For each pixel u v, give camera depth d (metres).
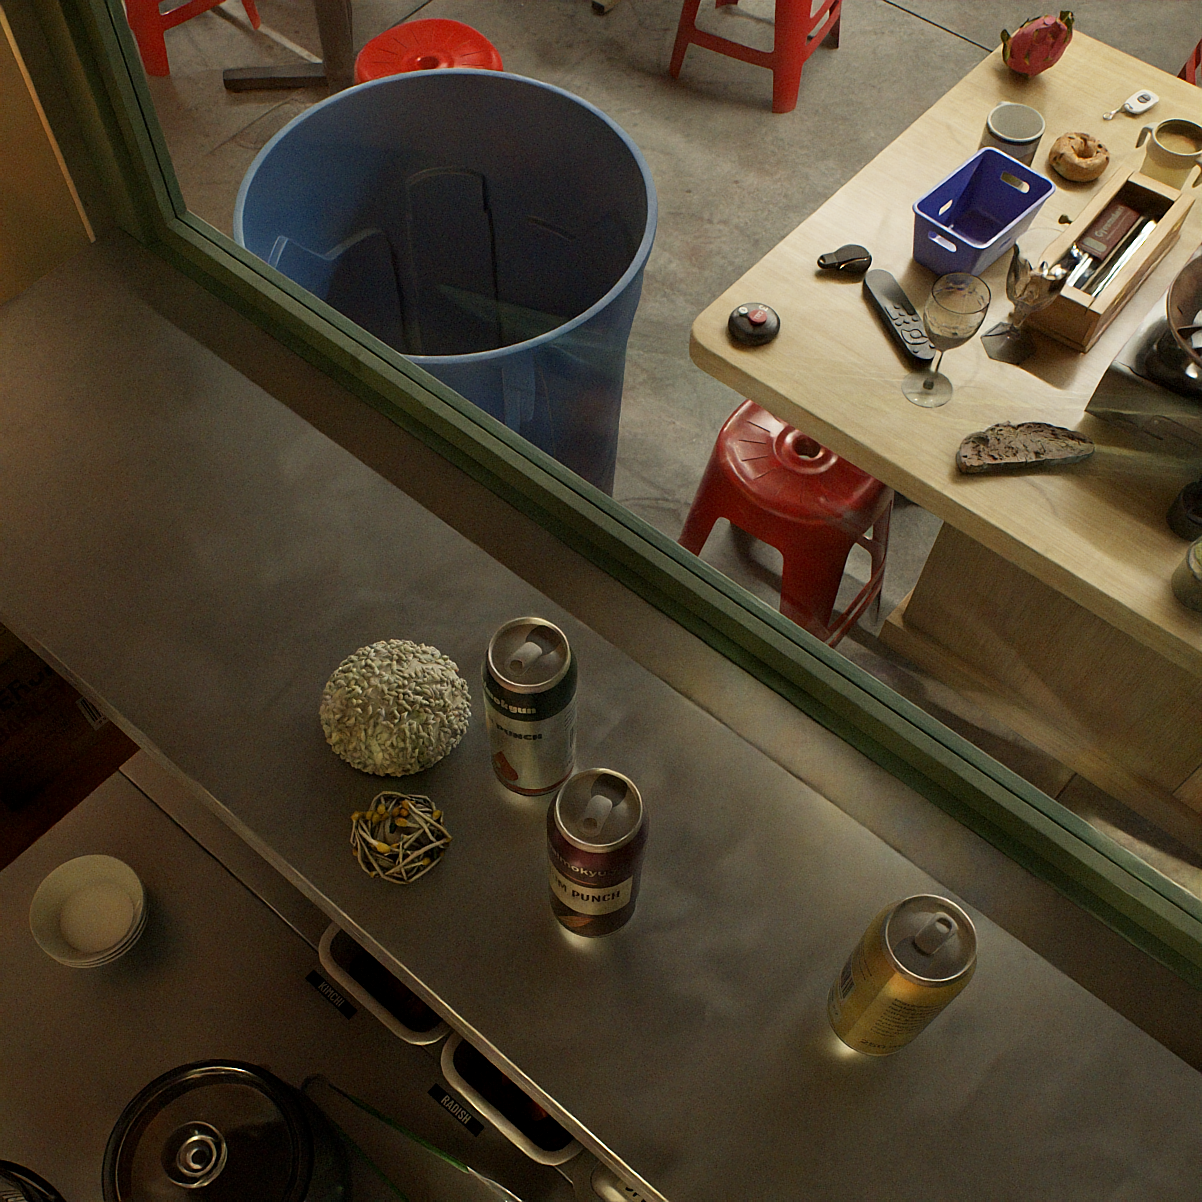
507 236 2.158
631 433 2.603
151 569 0.845
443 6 3.251
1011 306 1.718
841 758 0.772
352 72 3.064
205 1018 1.169
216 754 0.781
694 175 2.948
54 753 1.937
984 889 0.733
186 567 0.845
